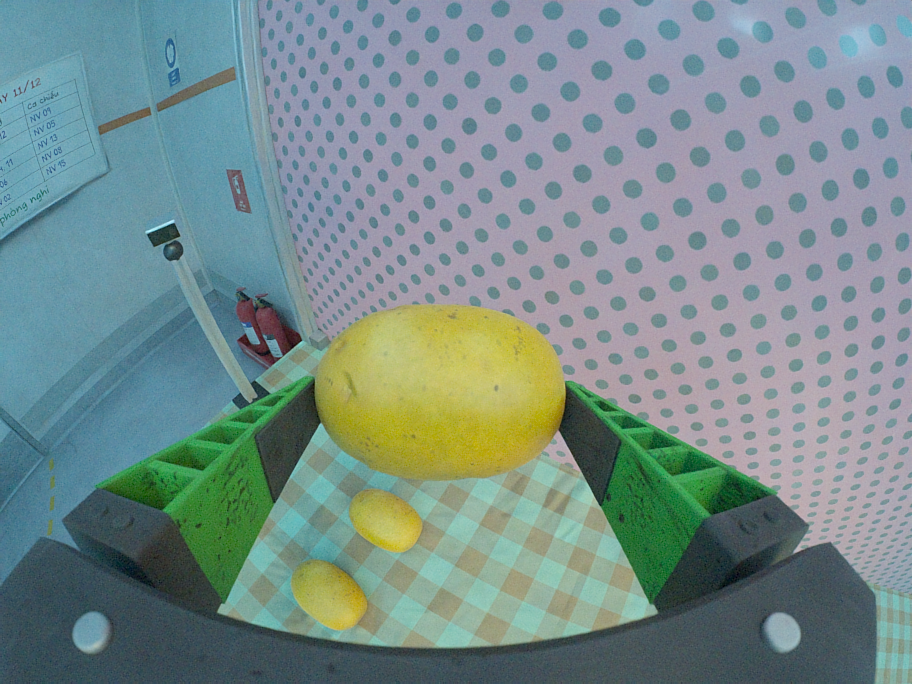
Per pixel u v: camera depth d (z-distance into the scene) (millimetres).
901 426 141
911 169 68
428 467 106
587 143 214
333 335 614
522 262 312
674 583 51
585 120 203
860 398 170
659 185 204
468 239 328
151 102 1098
